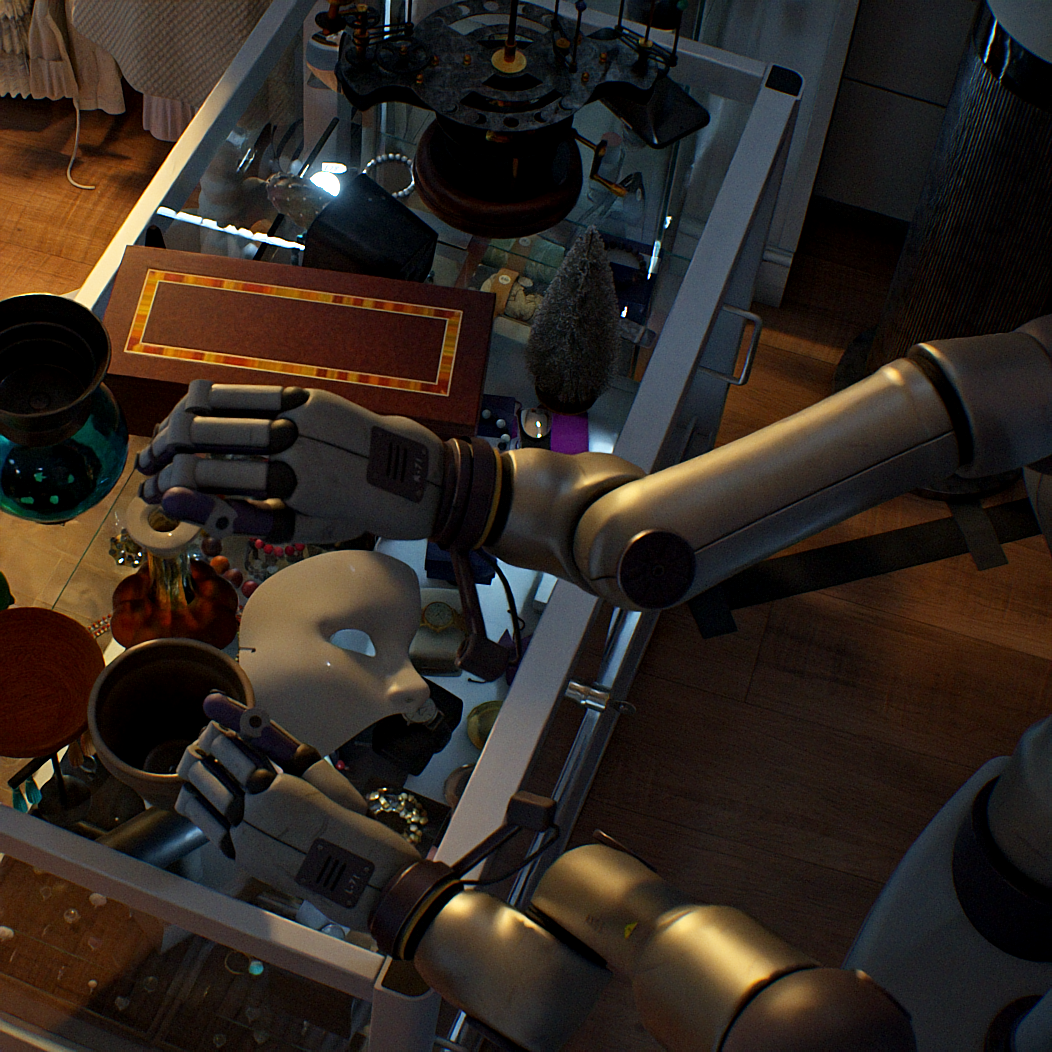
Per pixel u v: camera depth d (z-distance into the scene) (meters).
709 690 2.527
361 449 1.100
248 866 1.221
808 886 2.365
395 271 1.663
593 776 2.379
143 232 1.775
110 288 1.744
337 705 1.464
